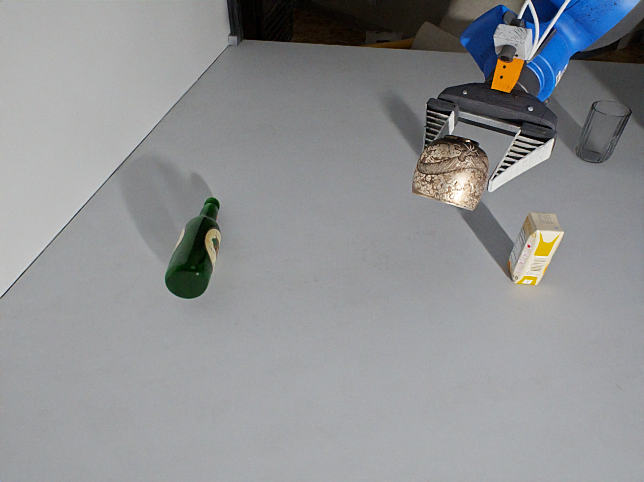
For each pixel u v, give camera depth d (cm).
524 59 52.0
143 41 92.7
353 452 48.7
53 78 69.7
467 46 59.5
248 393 53.7
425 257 70.6
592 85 117.1
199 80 119.4
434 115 57.2
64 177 74.5
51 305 63.5
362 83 118.0
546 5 58.4
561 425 50.9
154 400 53.1
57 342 59.0
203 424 50.9
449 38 193.1
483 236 74.2
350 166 89.4
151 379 55.1
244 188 84.0
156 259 70.3
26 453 48.6
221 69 124.7
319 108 107.6
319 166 89.4
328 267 69.0
